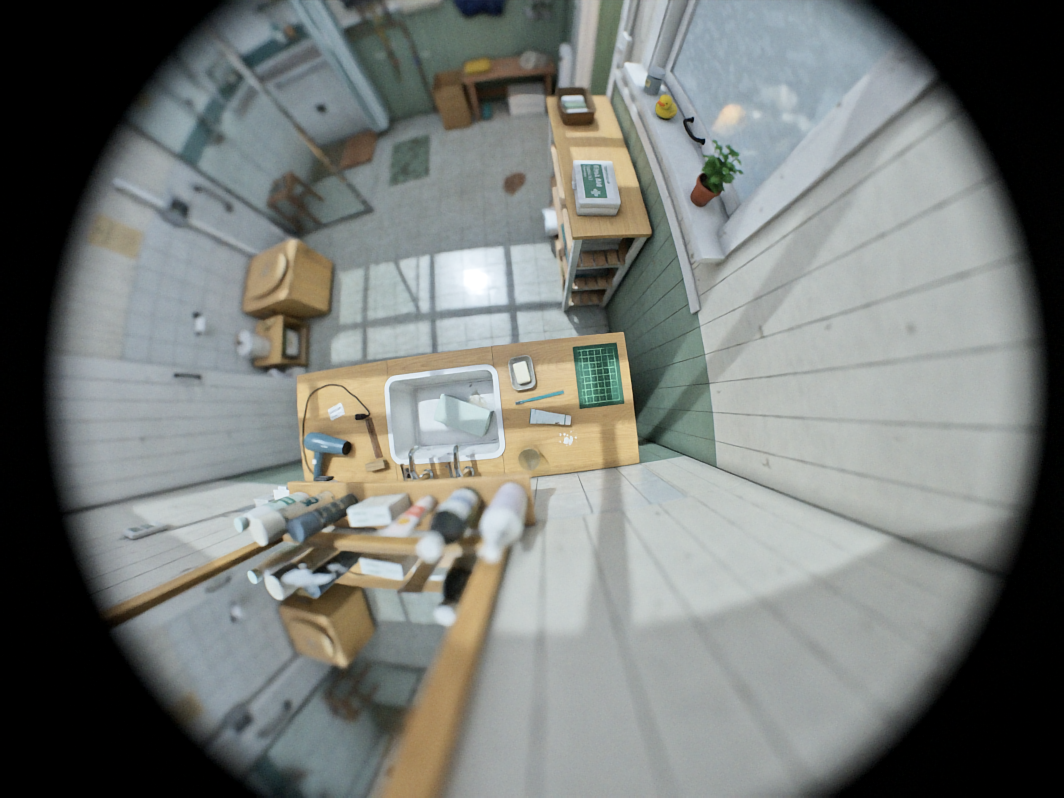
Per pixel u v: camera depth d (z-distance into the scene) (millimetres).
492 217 1846
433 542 325
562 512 577
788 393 430
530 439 895
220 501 599
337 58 1030
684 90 541
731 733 95
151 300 709
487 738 121
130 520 308
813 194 287
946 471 146
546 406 903
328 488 524
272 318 1492
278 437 1314
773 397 473
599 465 890
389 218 1849
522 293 1805
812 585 203
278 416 1336
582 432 897
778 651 147
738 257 514
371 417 897
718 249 552
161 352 790
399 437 927
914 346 188
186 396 751
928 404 174
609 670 181
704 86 465
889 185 167
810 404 378
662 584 292
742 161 459
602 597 289
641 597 277
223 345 1219
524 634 239
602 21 935
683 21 392
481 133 1910
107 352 489
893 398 223
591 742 114
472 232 1837
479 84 1740
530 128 1915
